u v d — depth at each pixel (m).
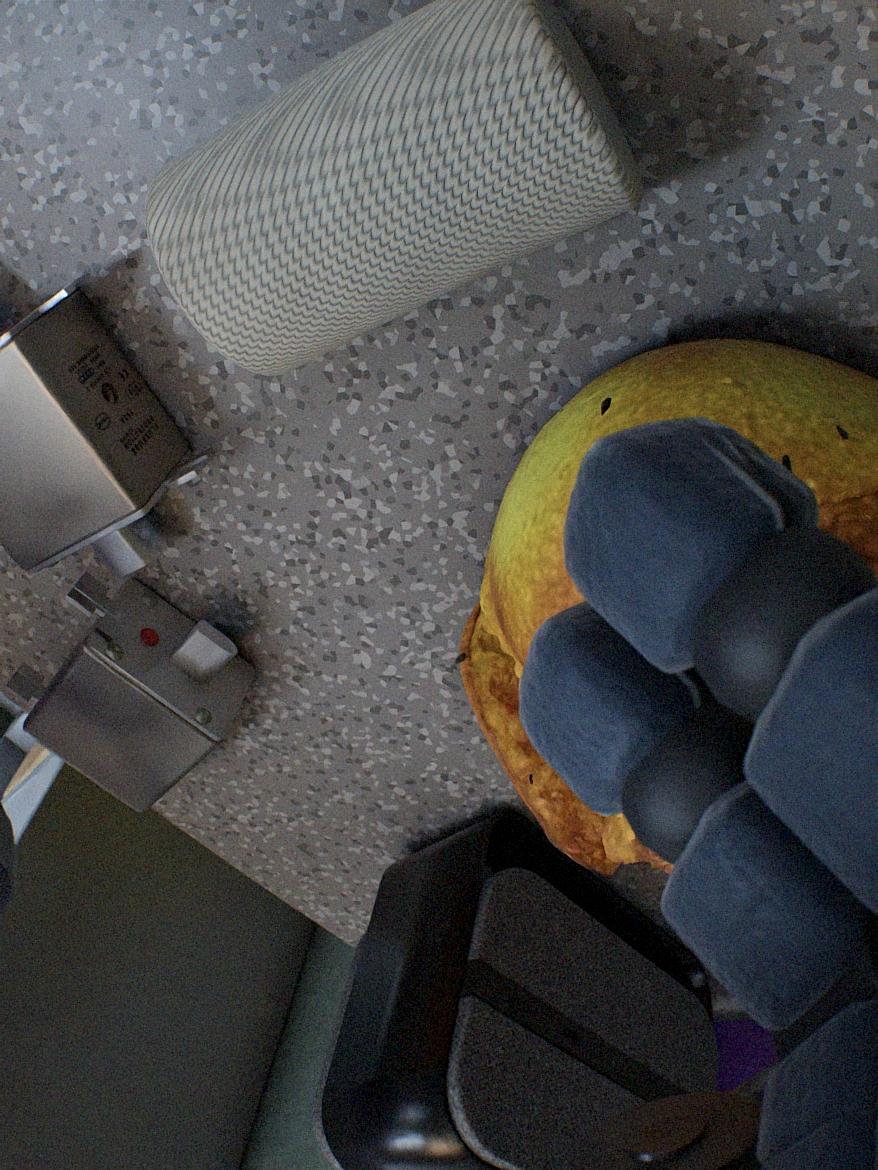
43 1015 0.764
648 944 0.313
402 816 0.295
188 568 0.249
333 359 0.205
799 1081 0.059
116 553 0.228
